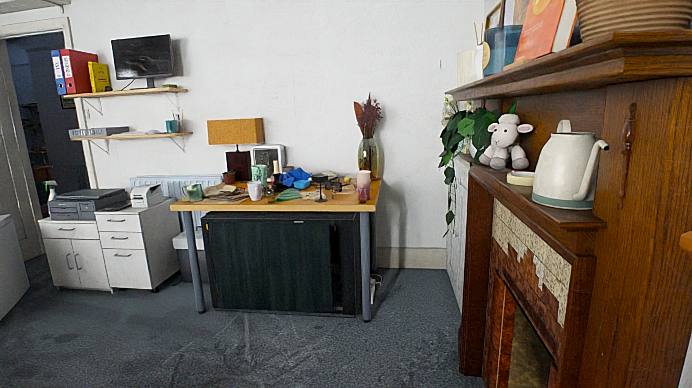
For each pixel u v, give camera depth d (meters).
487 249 1.479
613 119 0.528
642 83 0.461
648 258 0.453
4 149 2.980
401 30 2.426
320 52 2.535
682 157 0.419
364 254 1.982
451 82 2.456
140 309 2.308
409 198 2.683
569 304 0.602
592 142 0.611
